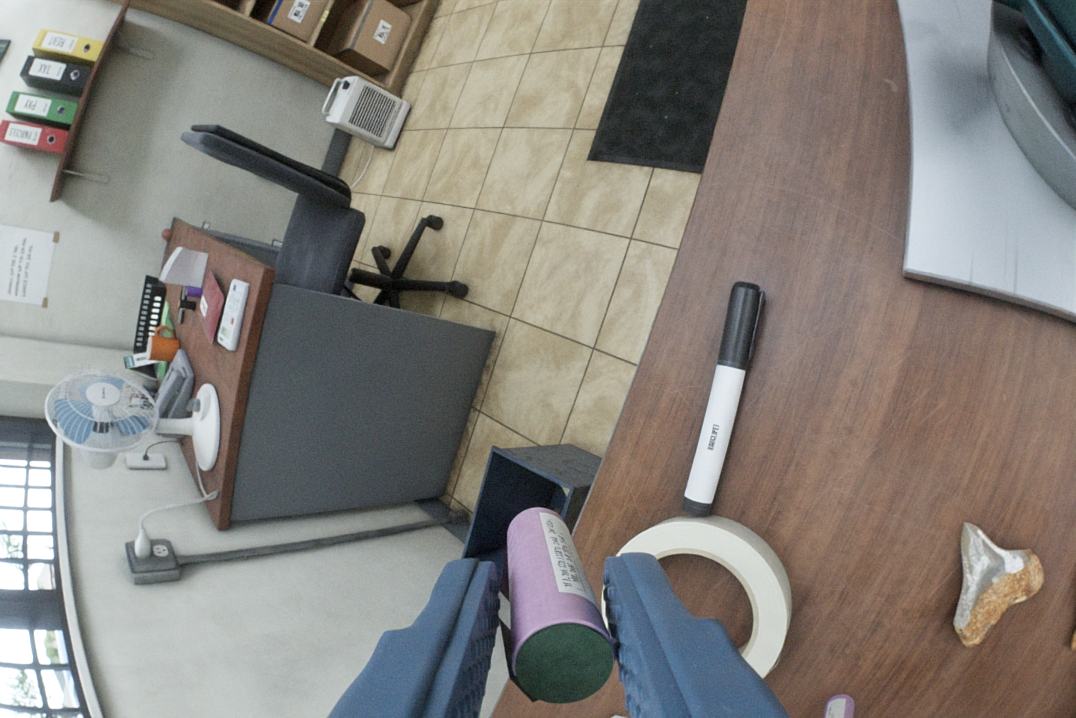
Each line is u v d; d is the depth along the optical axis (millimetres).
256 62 1685
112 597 618
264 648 698
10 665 435
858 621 200
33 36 853
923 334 197
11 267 1190
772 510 240
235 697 571
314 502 1144
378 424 1224
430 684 53
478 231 1533
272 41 1506
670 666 54
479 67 1626
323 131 2059
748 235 261
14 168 1064
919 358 198
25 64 781
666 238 1127
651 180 1162
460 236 1585
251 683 613
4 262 1157
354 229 1194
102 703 414
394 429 1272
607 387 1197
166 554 749
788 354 243
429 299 1653
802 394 237
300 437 1056
